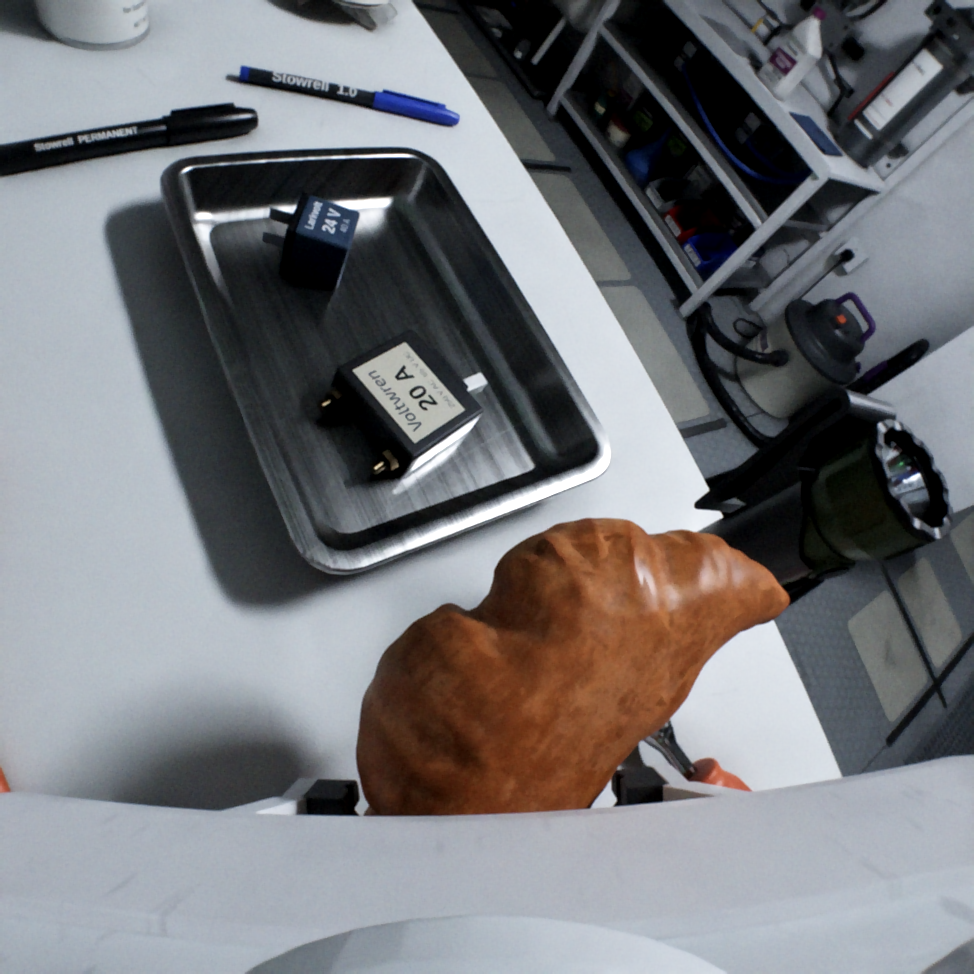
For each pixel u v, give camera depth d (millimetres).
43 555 189
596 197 1983
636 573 120
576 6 1904
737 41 1557
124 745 176
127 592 196
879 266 1650
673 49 1745
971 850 59
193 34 329
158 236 258
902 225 1552
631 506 298
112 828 82
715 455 1653
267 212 281
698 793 114
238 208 273
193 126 279
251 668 202
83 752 170
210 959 55
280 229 281
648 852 74
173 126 273
